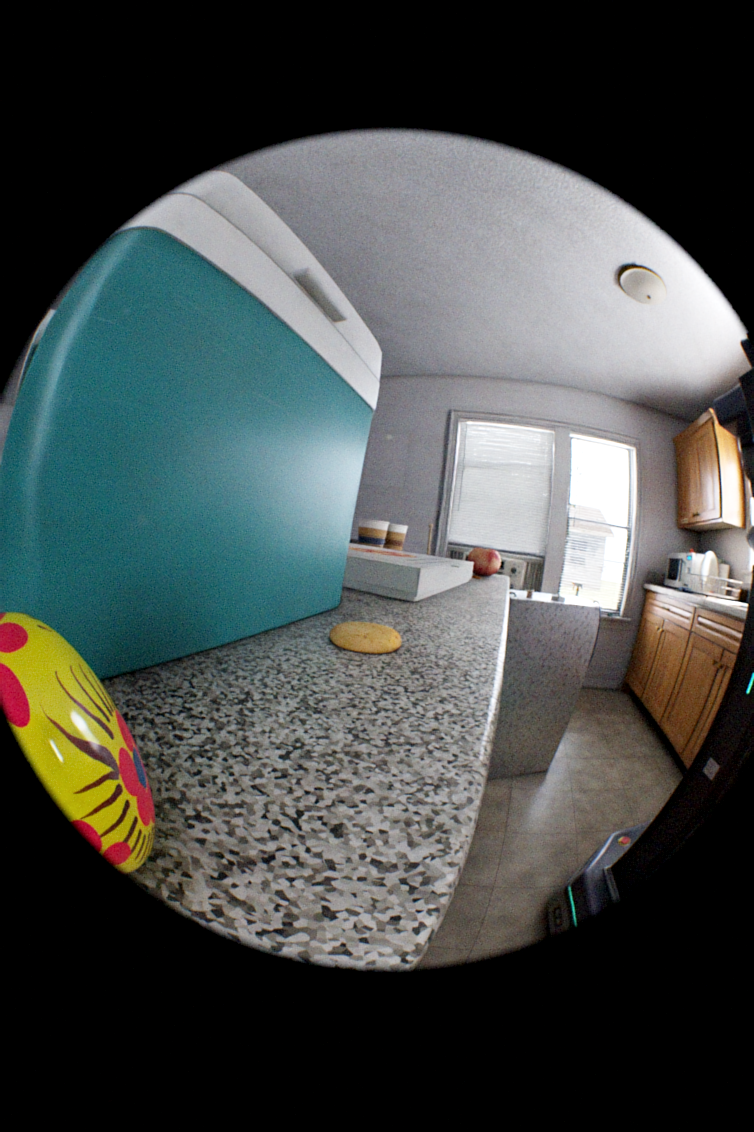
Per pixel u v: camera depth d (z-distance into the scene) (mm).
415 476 2735
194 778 66
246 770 80
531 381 2370
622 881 210
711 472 1292
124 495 101
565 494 2302
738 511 1107
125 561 106
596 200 357
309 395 218
